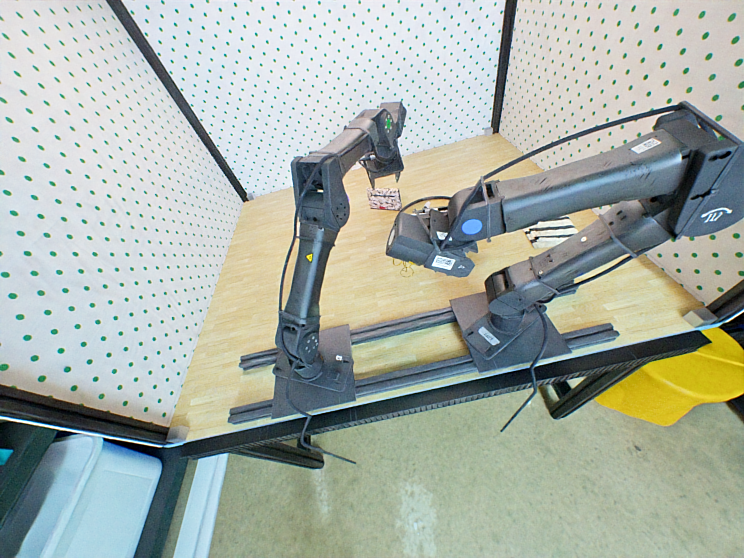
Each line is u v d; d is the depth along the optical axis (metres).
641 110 0.581
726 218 0.287
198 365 0.720
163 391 0.634
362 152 0.538
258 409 0.583
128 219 0.653
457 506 1.106
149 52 0.833
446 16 0.893
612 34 0.601
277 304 0.803
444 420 1.316
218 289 0.903
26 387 0.411
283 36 0.873
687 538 0.925
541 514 1.040
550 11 0.752
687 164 0.261
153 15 0.795
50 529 1.097
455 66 1.003
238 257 0.995
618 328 0.559
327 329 0.665
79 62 0.623
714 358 0.916
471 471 1.169
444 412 1.339
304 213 0.494
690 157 0.256
